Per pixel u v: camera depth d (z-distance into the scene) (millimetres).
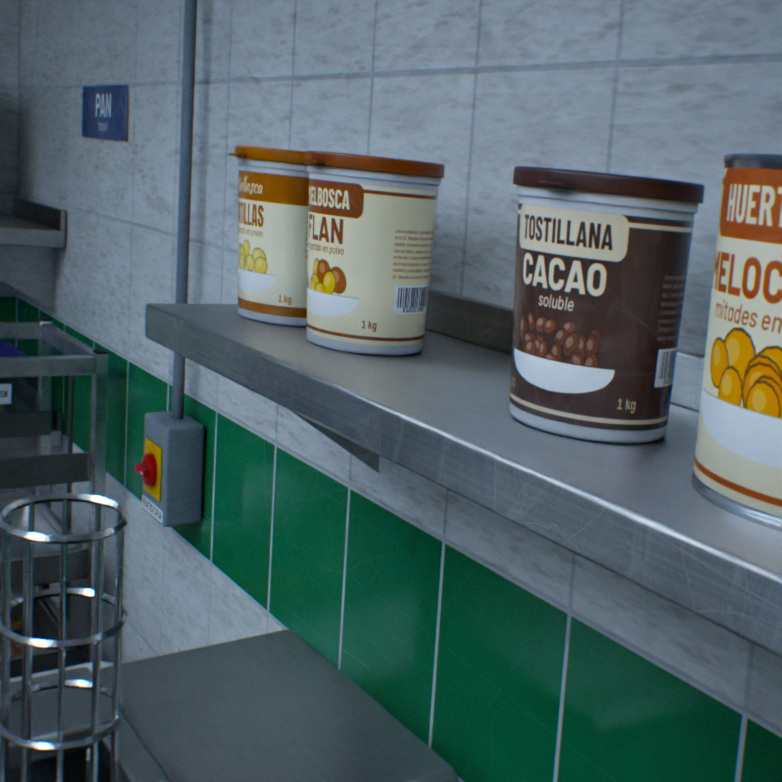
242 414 1533
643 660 894
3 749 861
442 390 801
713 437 570
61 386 2279
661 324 678
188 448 1621
